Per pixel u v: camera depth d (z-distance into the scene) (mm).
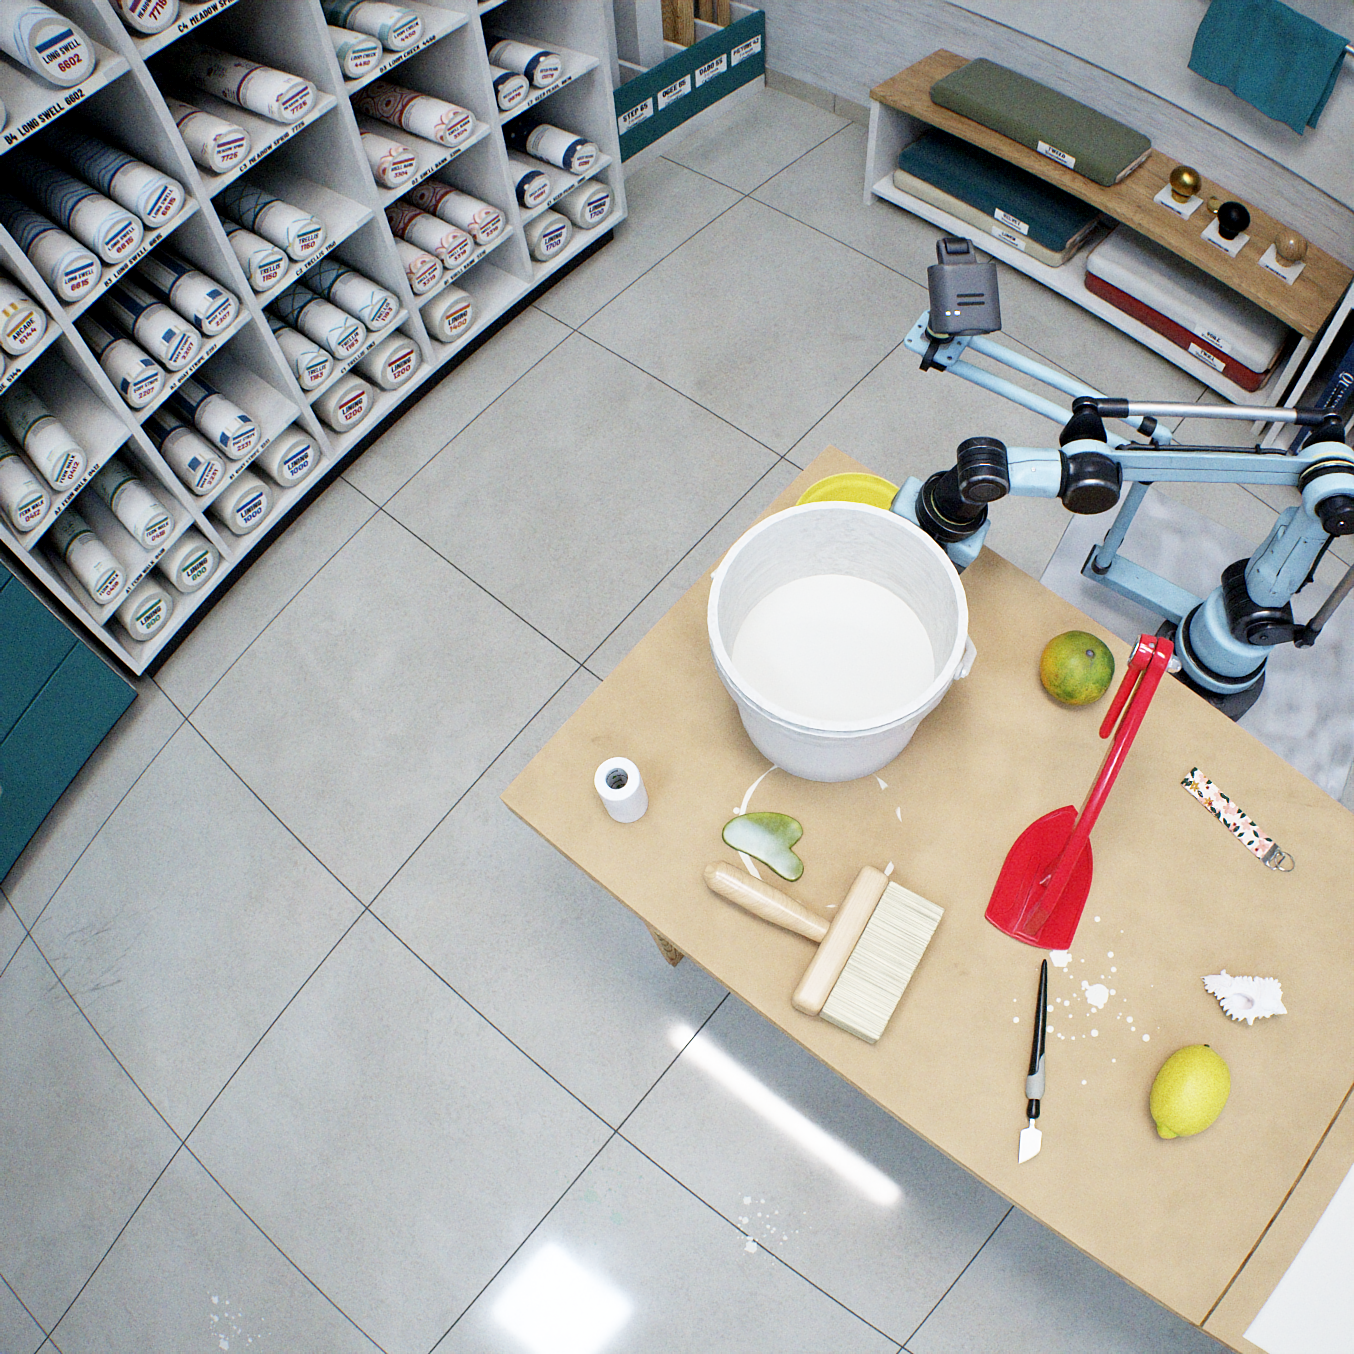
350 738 1981
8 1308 1539
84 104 1286
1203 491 2235
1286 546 1062
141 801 1919
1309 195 1938
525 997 1834
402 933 1861
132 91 1120
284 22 1282
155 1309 1579
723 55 2422
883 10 2209
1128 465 991
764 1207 1731
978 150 2341
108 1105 1709
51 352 1594
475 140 1775
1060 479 974
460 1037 1805
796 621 1107
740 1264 1697
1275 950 1091
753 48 2491
